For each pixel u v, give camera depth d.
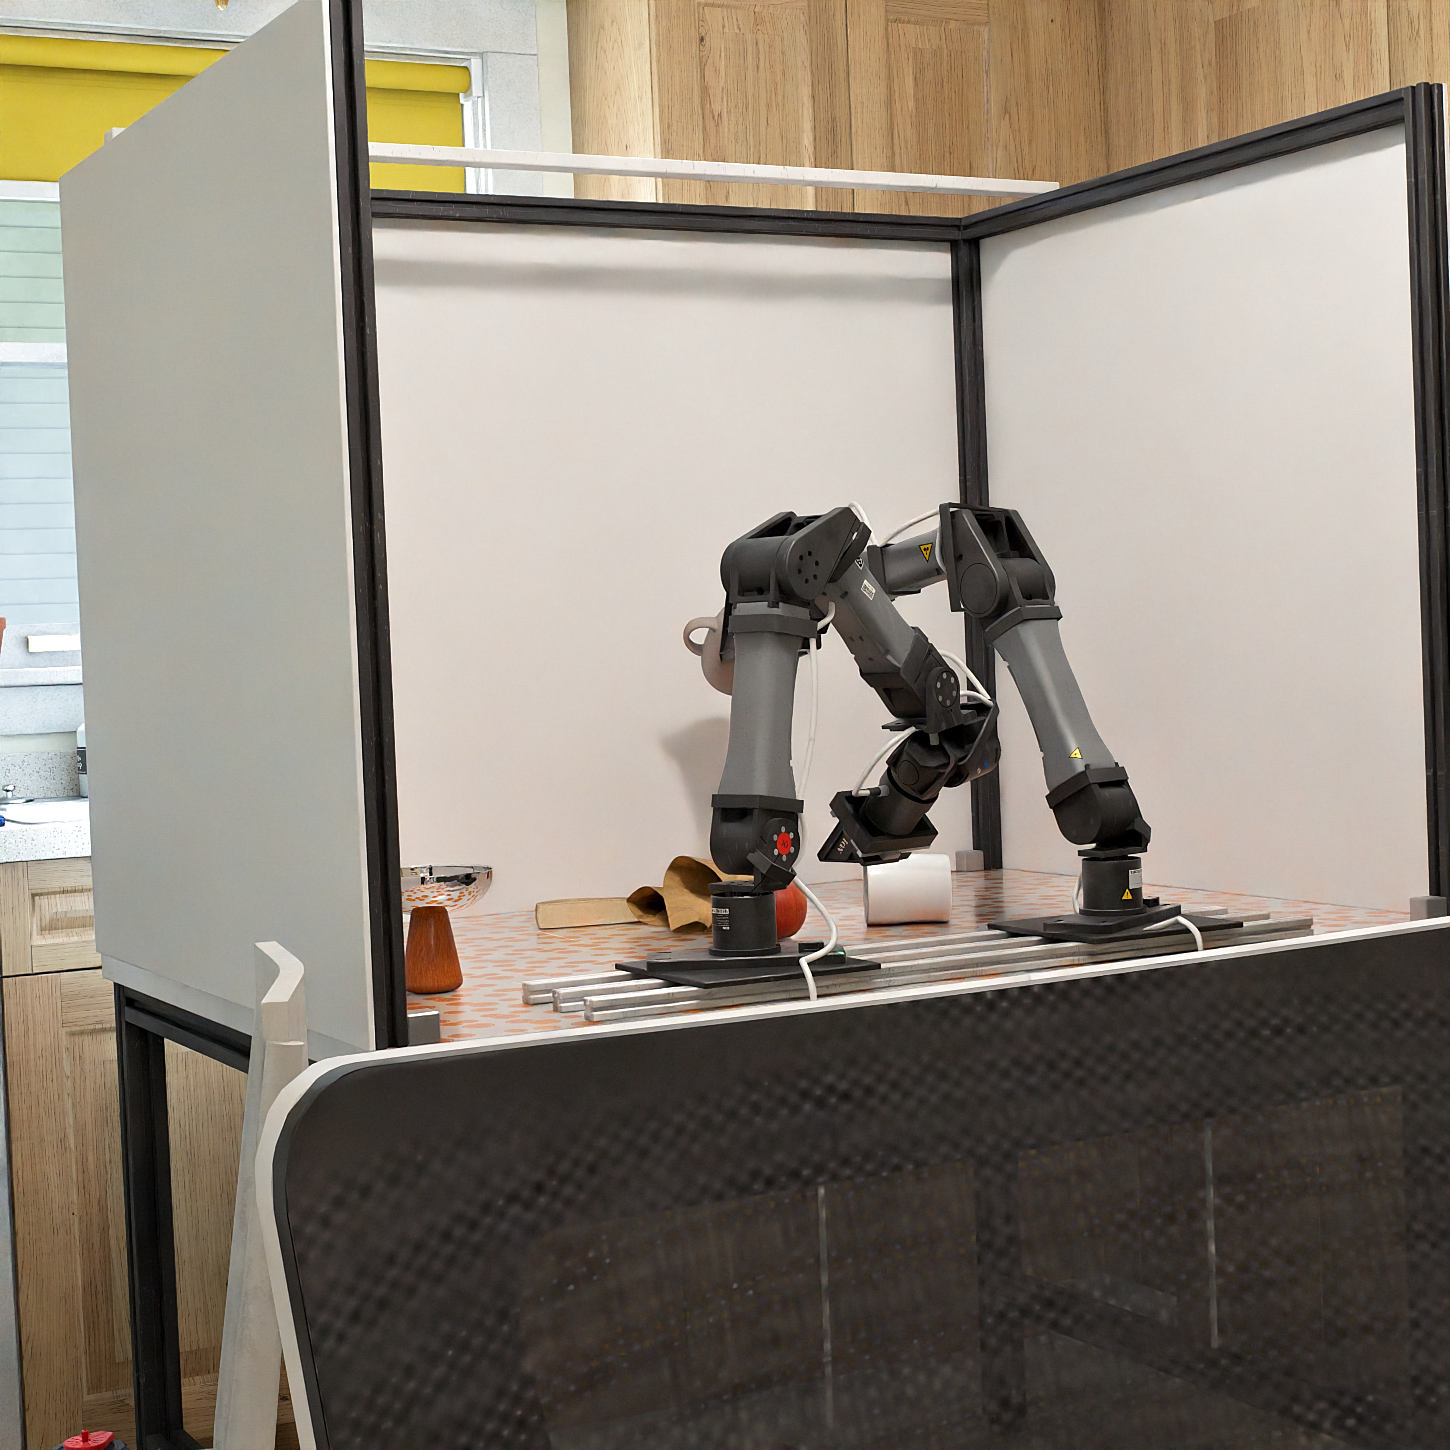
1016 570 2.676
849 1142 0.660
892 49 4.034
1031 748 3.428
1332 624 2.890
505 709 3.181
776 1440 0.622
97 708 2.877
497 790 3.177
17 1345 3.167
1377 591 2.823
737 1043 0.647
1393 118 2.723
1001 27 4.118
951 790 3.496
